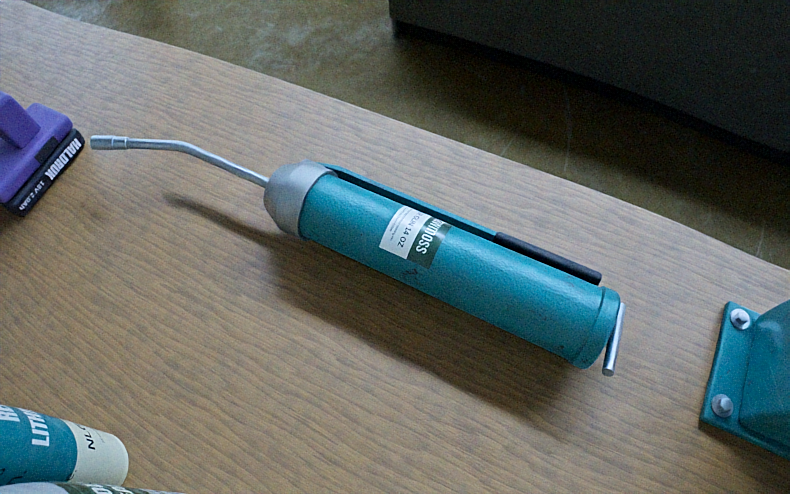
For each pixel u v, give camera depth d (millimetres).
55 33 656
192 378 394
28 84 602
